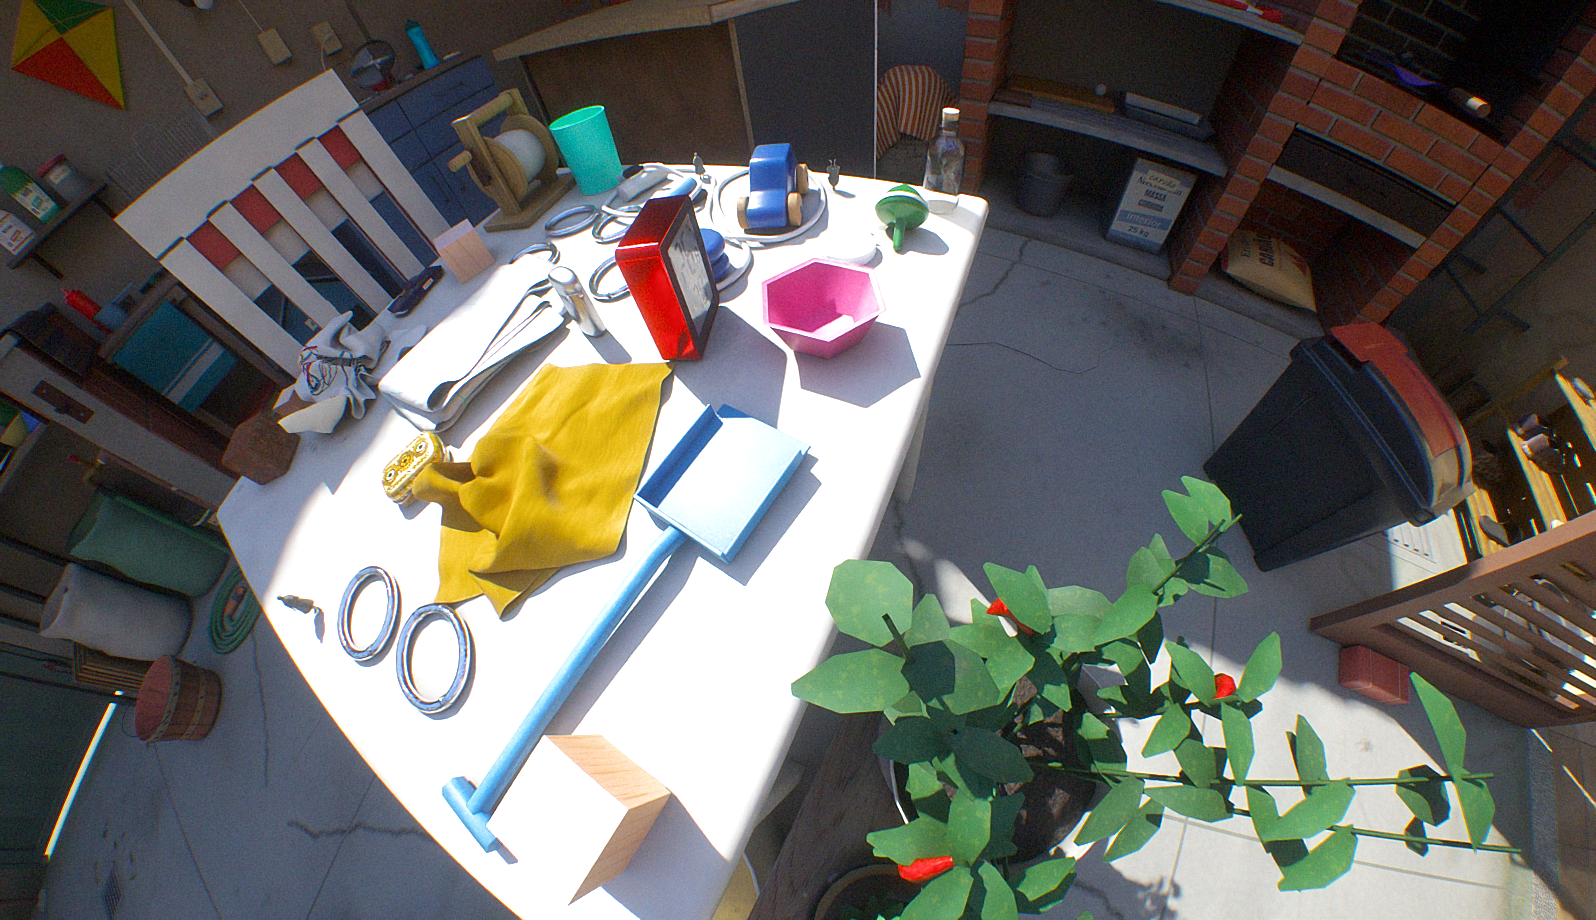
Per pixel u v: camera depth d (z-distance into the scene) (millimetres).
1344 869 90
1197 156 1020
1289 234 1245
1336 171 770
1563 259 520
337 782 723
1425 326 1125
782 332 292
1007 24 1087
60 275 470
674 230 255
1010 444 1080
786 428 288
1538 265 548
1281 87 710
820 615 228
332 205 398
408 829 684
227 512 299
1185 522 152
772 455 270
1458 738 72
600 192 506
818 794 412
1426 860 440
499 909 615
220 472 798
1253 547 875
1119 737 261
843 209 424
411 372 327
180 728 658
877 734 435
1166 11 958
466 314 369
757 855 506
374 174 426
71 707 591
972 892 138
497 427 279
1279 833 107
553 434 295
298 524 282
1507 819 404
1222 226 1094
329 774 731
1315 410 652
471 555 255
